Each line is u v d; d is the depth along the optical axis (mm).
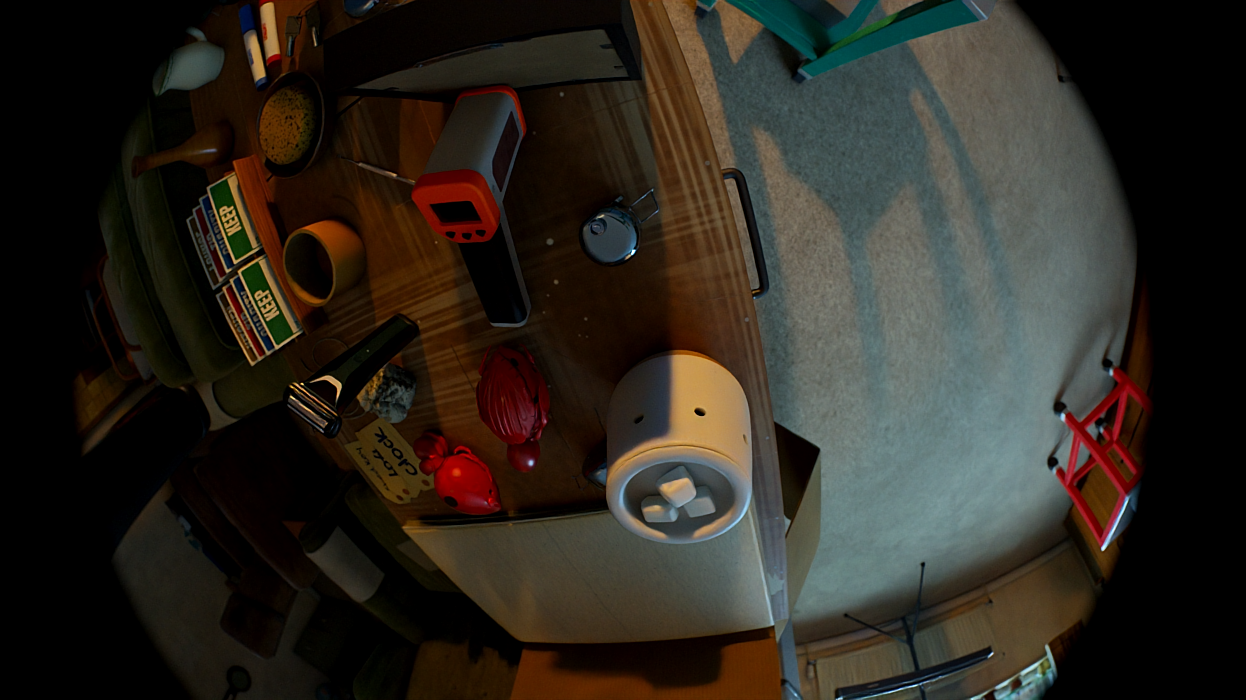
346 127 288
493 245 266
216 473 1107
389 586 1178
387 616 1136
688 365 306
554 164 297
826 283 1028
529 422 350
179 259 332
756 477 428
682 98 260
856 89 758
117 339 1353
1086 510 859
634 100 265
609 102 268
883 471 1327
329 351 417
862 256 973
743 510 261
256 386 650
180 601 1490
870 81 738
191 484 1327
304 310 361
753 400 380
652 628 594
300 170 285
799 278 1034
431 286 361
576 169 297
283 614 1282
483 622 1234
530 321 367
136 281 306
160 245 306
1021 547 1548
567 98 269
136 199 268
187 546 1769
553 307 358
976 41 571
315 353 422
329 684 2357
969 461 1262
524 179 305
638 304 347
